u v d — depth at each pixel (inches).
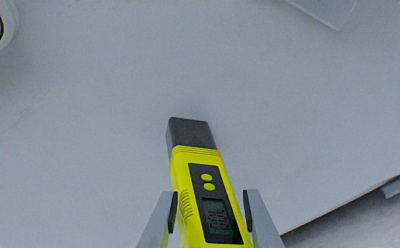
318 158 12.74
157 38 10.20
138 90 10.78
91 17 9.69
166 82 10.79
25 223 12.25
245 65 10.90
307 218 13.96
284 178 12.89
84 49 10.03
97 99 10.71
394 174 13.69
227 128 11.72
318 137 12.36
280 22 10.47
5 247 12.61
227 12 10.15
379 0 10.55
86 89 10.54
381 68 11.57
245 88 11.22
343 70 11.41
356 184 13.54
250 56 10.80
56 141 11.10
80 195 12.05
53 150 11.21
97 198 12.19
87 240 12.92
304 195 13.37
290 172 12.82
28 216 12.14
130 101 10.89
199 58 10.62
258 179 12.75
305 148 12.47
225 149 12.04
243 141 12.01
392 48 11.31
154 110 11.12
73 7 9.50
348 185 13.50
